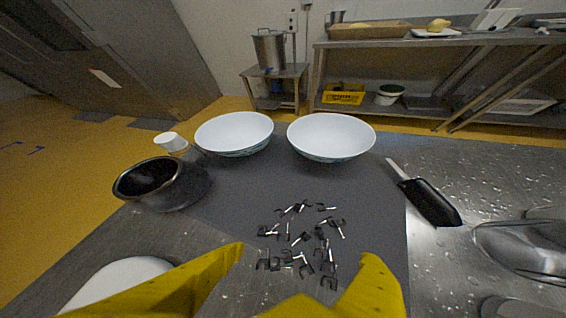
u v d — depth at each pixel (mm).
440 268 136
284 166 231
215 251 70
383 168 217
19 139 1809
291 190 200
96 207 1075
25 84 2533
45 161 1481
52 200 1142
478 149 237
